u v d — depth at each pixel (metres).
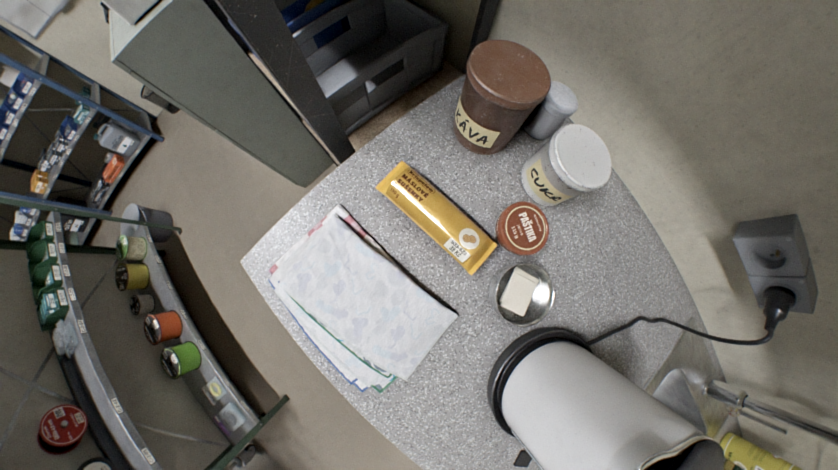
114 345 0.611
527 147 0.313
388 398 0.279
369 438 1.105
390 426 0.274
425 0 0.341
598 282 0.295
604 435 0.116
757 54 0.074
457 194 0.305
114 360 0.576
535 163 0.264
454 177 0.307
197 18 0.297
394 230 0.300
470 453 0.270
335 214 0.289
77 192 1.022
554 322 0.289
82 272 0.609
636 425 0.107
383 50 0.415
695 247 0.248
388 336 0.274
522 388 0.220
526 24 0.253
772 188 0.116
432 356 0.285
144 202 1.228
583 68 0.241
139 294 0.872
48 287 0.355
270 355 1.145
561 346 0.240
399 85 0.382
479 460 0.269
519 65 0.194
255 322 1.162
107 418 0.365
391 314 0.277
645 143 0.238
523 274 0.284
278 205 1.227
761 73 0.079
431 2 0.337
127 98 1.000
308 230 0.299
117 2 0.169
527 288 0.281
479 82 0.192
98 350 0.531
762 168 0.118
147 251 0.896
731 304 0.220
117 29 0.232
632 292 0.293
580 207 0.305
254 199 1.230
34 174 0.576
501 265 0.296
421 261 0.296
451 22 0.348
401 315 0.277
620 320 0.289
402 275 0.277
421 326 0.276
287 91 0.180
